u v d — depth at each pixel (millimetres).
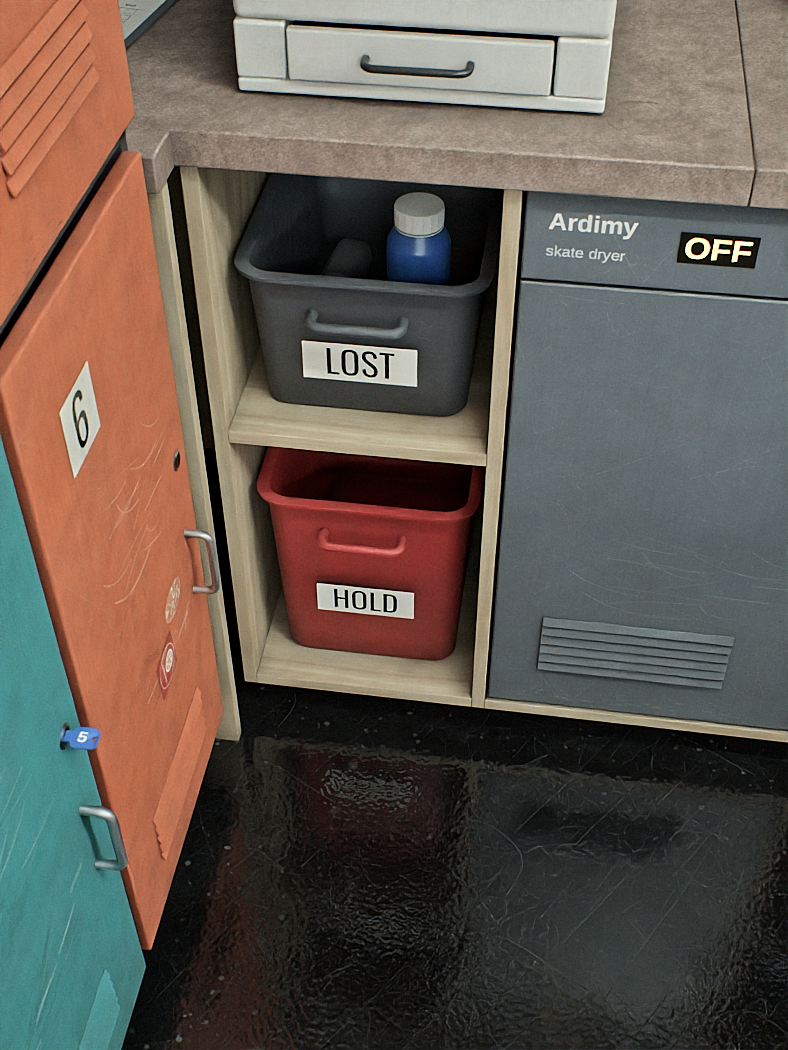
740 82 1300
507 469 1479
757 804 1739
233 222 1429
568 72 1216
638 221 1240
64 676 1093
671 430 1407
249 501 1649
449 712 1852
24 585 985
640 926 1609
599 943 1592
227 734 1808
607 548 1541
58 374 1012
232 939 1596
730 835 1704
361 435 1491
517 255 1283
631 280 1286
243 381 1551
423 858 1679
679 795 1750
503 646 1688
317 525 1647
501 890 1645
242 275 1494
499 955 1581
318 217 1751
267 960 1576
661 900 1635
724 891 1644
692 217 1229
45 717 1057
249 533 1668
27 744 1024
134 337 1189
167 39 1376
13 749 996
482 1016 1525
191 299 1976
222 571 2057
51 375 998
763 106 1262
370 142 1209
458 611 1766
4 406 922
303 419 1512
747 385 1352
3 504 931
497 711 1854
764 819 1722
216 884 1651
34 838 1060
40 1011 1115
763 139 1212
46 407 994
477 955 1581
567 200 1236
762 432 1391
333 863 1674
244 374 1553
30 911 1067
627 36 1381
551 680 1721
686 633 1620
